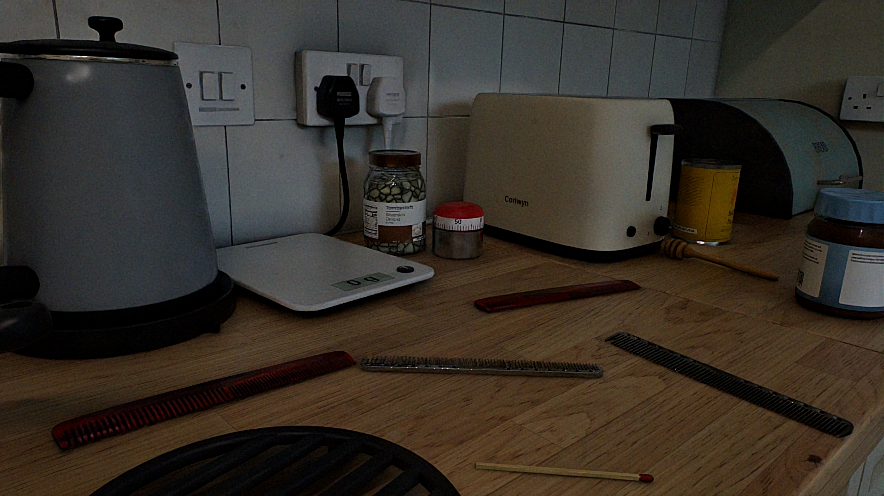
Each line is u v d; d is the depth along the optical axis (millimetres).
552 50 1069
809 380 467
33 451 352
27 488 321
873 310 585
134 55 458
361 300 587
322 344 500
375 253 696
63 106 441
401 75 830
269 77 735
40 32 580
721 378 457
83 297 462
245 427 380
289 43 743
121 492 296
